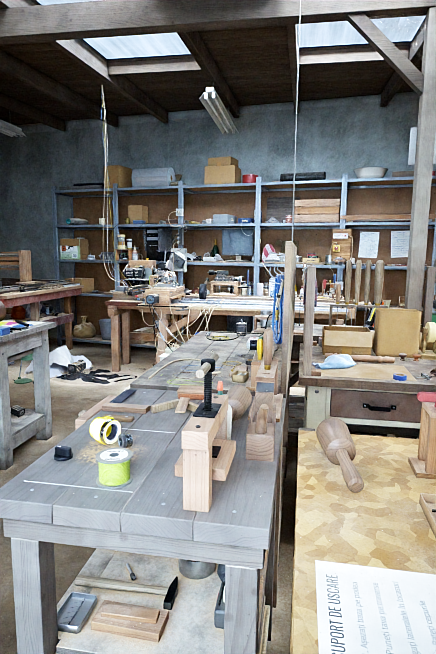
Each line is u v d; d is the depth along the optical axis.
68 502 0.895
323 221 5.227
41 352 3.228
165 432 1.250
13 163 7.042
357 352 2.400
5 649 1.580
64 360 5.201
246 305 4.762
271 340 1.396
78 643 1.006
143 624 1.032
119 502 0.897
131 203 6.427
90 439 1.197
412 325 2.366
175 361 2.057
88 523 0.877
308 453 1.130
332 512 0.873
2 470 2.864
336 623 0.609
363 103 5.293
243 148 5.827
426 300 2.636
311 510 0.879
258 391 1.285
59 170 6.783
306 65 3.968
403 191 5.249
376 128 5.282
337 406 2.018
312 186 5.494
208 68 3.934
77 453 1.113
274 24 2.652
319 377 1.986
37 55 4.036
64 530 0.906
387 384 1.926
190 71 4.134
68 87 4.992
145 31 2.757
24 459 3.020
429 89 2.502
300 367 2.158
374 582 0.687
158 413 1.397
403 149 5.218
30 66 4.309
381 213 5.358
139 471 1.026
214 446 0.978
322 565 0.723
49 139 6.769
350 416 2.014
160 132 6.172
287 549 2.136
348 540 0.788
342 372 2.074
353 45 3.838
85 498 0.910
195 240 6.180
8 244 7.283
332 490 0.954
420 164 2.563
